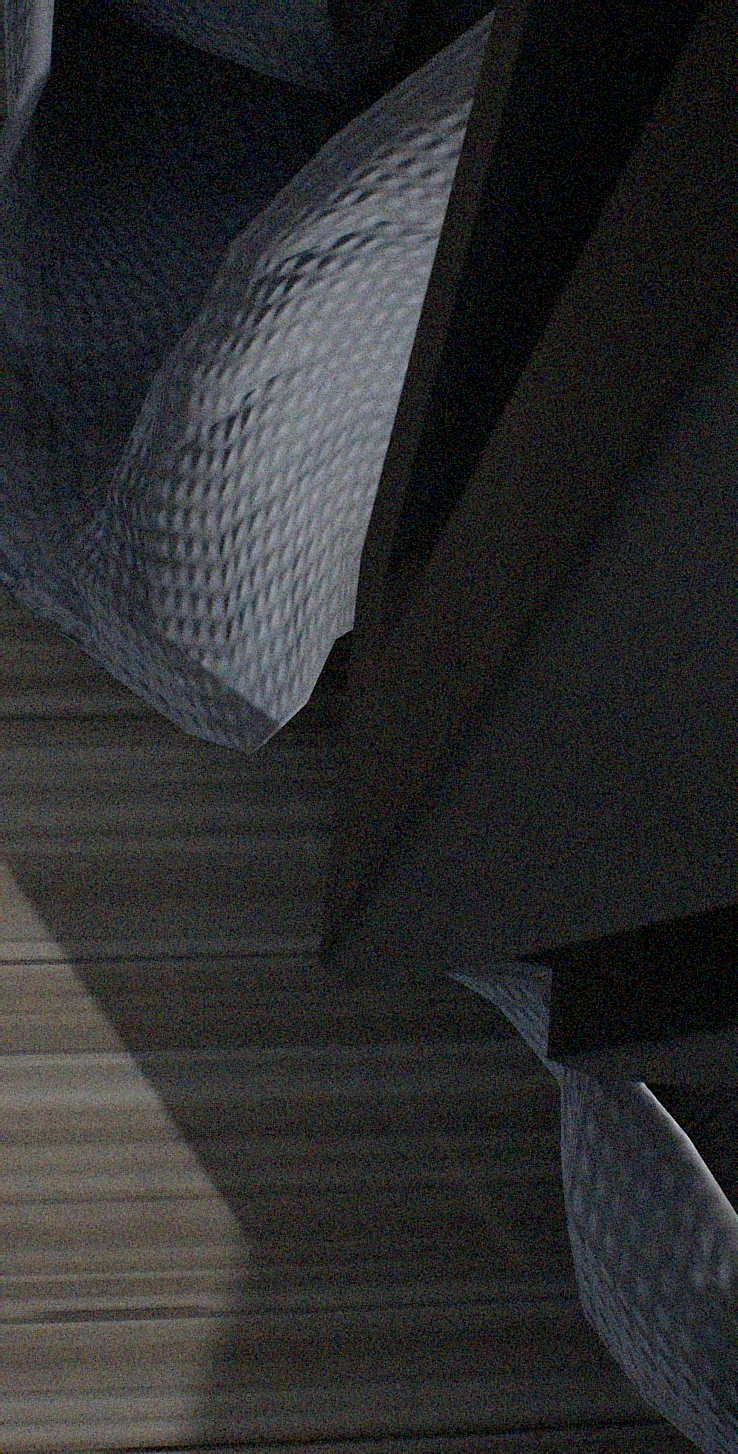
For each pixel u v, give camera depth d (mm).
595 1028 64
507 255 57
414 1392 174
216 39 189
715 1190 137
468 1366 175
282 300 166
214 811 187
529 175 56
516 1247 179
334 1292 176
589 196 56
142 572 175
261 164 200
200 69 203
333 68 182
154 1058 180
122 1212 176
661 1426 175
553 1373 176
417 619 55
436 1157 180
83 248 194
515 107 55
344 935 60
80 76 199
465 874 54
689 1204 137
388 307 168
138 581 176
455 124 165
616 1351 144
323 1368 174
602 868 51
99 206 196
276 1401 173
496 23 59
